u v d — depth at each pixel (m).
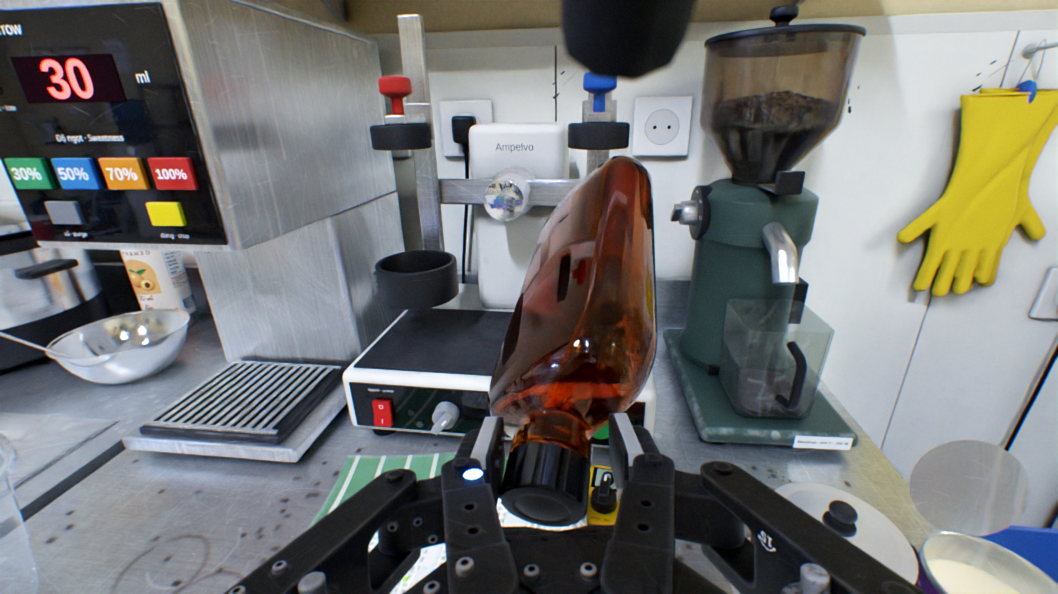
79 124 0.362
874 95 0.624
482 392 0.474
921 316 0.728
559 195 0.544
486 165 0.568
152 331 0.729
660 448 0.509
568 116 0.680
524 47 0.653
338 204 0.542
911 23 0.589
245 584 0.089
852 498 0.265
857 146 0.649
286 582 0.089
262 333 0.611
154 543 0.404
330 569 0.097
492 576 0.078
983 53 0.592
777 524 0.101
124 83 0.345
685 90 0.649
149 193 0.377
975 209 0.634
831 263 0.714
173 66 0.336
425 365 0.500
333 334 0.598
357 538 0.105
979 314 0.716
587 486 0.158
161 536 0.411
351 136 0.566
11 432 0.543
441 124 0.696
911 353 0.753
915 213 0.673
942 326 0.730
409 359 0.512
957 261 0.662
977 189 0.625
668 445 0.513
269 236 0.427
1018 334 0.720
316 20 0.489
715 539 0.122
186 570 0.380
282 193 0.443
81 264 0.747
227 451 0.482
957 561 0.323
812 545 0.094
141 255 0.733
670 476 0.123
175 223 0.380
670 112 0.651
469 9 0.654
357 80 0.577
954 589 0.305
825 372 0.783
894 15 0.588
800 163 0.666
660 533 0.092
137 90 0.346
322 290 0.575
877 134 0.641
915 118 0.628
